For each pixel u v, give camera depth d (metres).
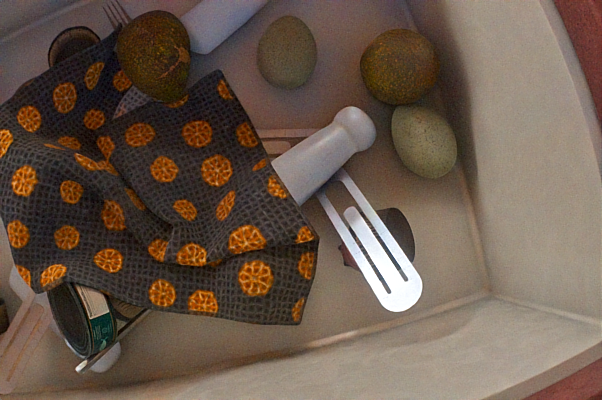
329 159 0.400
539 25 0.236
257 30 0.454
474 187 0.418
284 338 0.430
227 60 0.451
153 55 0.366
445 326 0.371
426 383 0.258
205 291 0.389
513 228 0.352
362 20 0.454
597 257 0.233
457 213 0.437
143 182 0.397
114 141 0.411
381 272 0.353
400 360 0.319
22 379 0.426
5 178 0.324
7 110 0.355
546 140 0.271
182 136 0.429
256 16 0.455
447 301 0.431
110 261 0.374
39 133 0.379
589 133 0.219
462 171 0.437
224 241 0.375
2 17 0.415
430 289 0.432
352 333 0.428
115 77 0.448
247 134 0.437
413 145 0.391
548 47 0.235
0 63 0.456
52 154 0.338
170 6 0.457
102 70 0.447
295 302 0.388
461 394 0.224
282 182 0.386
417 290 0.328
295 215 0.375
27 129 0.368
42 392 0.415
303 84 0.448
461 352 0.292
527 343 0.260
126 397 0.368
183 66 0.396
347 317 0.431
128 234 0.394
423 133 0.386
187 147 0.426
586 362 0.208
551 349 0.233
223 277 0.381
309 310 0.432
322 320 0.431
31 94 0.371
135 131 0.421
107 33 0.456
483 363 0.257
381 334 0.410
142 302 0.365
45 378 0.427
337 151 0.402
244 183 0.399
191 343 0.430
